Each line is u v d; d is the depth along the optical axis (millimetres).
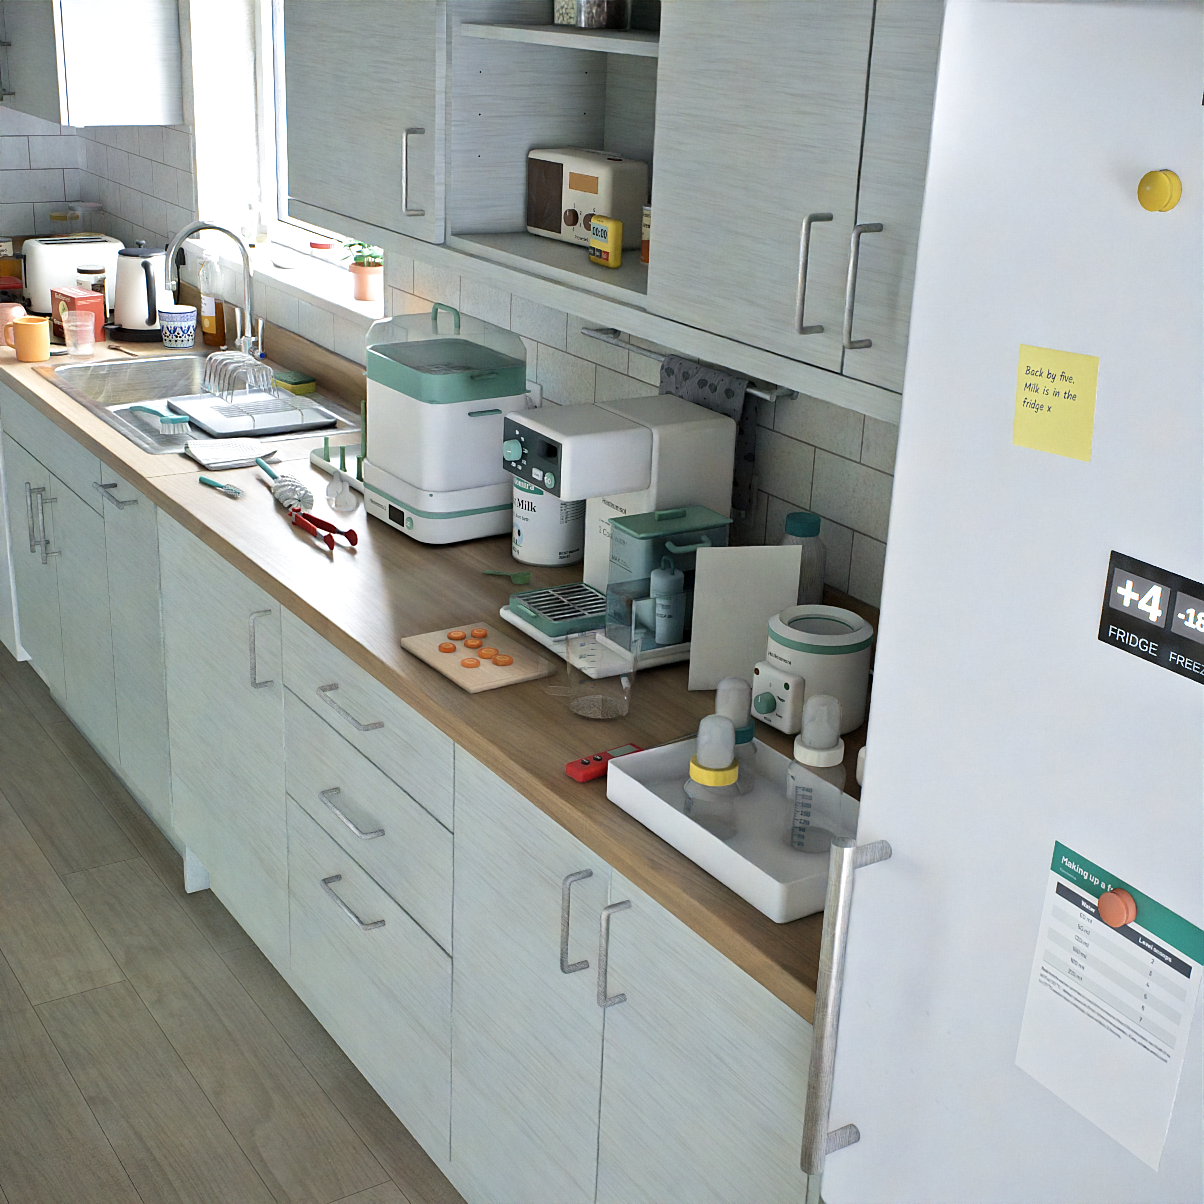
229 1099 2920
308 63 3018
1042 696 1300
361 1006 2759
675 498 2466
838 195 1905
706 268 2132
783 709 2211
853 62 1850
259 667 2907
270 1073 2993
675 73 2121
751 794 2064
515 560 2854
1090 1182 1340
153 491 3179
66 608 3935
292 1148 2807
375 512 3019
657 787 2072
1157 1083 1263
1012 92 1229
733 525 2706
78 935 3386
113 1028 3099
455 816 2345
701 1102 1921
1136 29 1131
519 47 2679
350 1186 2726
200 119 4409
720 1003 1855
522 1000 2262
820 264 1949
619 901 2004
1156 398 1165
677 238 2173
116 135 4939
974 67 1256
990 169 1259
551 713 2274
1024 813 1336
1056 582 1269
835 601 2499
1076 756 1281
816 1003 1507
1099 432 1212
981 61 1250
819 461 2502
